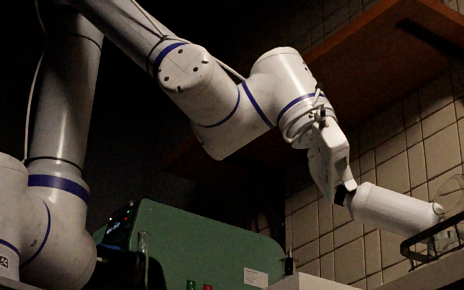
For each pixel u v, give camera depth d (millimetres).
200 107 1617
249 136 1720
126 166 3422
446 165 2156
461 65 2151
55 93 1926
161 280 2156
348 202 1596
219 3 3353
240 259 2230
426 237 1477
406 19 2058
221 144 1714
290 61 1703
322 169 1658
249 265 2239
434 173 2182
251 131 1713
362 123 2454
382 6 2051
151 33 1704
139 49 1704
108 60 3572
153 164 3396
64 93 1925
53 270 1762
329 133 1564
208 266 2165
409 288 1204
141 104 3582
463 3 2267
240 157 2612
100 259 2152
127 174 3410
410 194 2232
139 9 1722
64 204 1802
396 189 2277
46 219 1726
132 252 2059
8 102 3225
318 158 1664
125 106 3532
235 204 2854
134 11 1760
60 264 1766
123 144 3454
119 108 3511
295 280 1401
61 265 1769
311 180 2575
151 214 2129
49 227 1728
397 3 2015
